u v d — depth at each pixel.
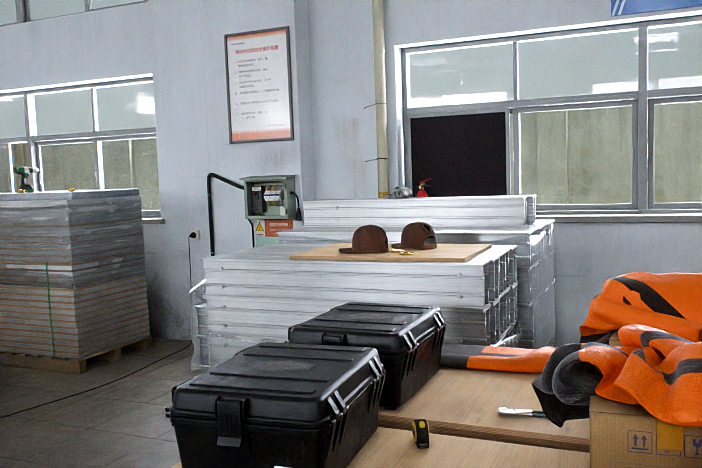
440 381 2.419
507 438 1.968
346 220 4.685
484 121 5.323
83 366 5.517
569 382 1.514
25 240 5.596
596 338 2.392
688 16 4.715
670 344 1.520
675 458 1.358
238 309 3.600
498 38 5.240
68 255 5.434
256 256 3.644
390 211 4.550
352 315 2.393
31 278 5.609
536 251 4.040
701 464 1.343
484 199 4.291
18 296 5.691
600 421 1.399
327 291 3.384
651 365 1.488
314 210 4.776
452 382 2.403
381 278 3.262
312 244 4.165
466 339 3.116
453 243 3.995
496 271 3.276
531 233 3.893
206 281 3.672
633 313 2.109
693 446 1.344
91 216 5.605
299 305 3.455
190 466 1.640
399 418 2.087
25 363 5.722
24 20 7.212
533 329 3.856
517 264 3.861
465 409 2.128
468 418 2.051
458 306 3.113
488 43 5.274
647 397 1.363
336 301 3.342
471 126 5.368
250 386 1.616
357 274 3.305
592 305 2.349
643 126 4.890
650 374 1.413
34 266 5.583
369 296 3.296
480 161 5.365
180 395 1.625
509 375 2.460
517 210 4.215
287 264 3.461
